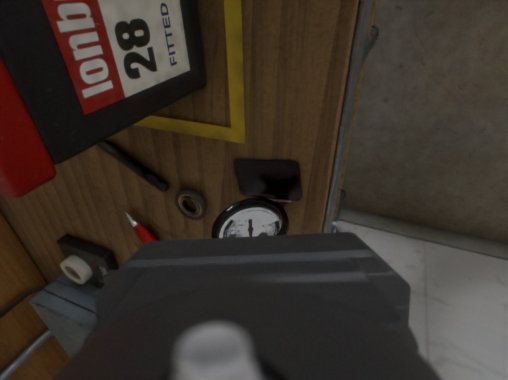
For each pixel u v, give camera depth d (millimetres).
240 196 283
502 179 1000
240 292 51
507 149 949
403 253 1091
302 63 197
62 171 381
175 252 119
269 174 254
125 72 157
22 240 566
